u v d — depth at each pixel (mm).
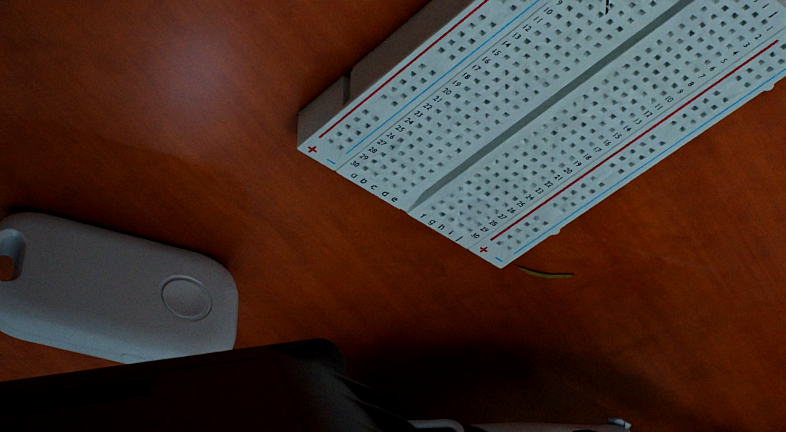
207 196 311
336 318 342
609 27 265
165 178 306
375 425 124
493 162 291
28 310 294
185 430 106
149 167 304
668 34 268
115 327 300
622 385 364
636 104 280
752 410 373
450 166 291
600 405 370
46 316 295
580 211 302
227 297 317
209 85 287
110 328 300
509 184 295
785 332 349
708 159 305
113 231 316
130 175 305
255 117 294
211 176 306
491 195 298
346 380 146
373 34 278
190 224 317
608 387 365
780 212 318
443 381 361
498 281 333
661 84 276
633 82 275
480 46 268
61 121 294
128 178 306
